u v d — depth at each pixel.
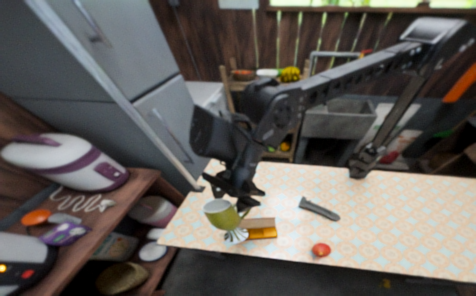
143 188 0.806
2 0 0.366
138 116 0.378
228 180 0.260
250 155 0.232
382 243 0.562
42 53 0.458
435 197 0.687
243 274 1.221
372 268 0.511
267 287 1.169
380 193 0.699
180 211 0.640
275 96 0.170
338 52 1.182
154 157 0.869
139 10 0.553
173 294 1.140
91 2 0.431
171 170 0.975
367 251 0.544
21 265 0.484
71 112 0.642
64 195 0.774
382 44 1.119
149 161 0.909
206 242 0.562
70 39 0.249
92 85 0.531
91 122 0.681
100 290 0.873
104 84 0.310
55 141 0.579
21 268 0.485
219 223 0.310
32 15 0.385
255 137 0.195
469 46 1.087
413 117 1.577
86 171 0.657
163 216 1.094
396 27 1.039
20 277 0.485
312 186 0.723
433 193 0.700
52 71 0.502
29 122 0.681
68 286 0.900
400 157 1.893
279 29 1.101
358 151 1.878
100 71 0.293
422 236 0.578
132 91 0.572
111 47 0.450
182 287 1.167
